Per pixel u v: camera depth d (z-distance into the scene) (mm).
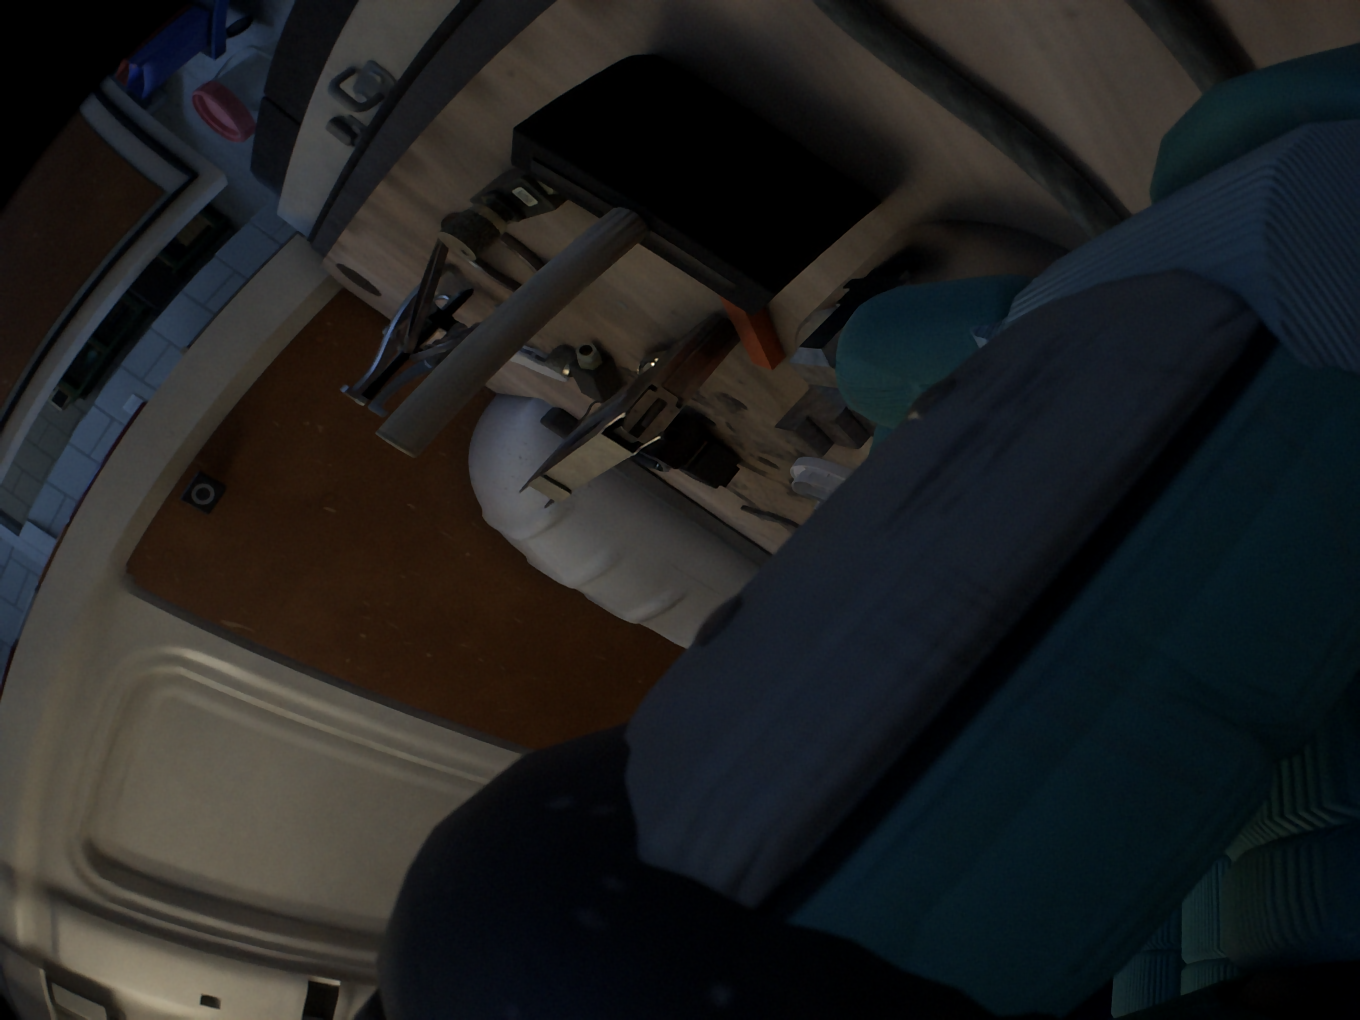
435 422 183
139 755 770
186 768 835
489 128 279
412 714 1091
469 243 298
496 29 211
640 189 191
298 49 311
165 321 2081
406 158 341
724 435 636
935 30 152
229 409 747
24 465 2831
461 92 251
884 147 209
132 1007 595
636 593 1106
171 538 746
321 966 946
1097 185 188
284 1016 839
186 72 1170
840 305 222
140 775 770
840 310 220
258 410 778
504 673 1192
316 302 762
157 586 748
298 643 929
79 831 639
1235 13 113
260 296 689
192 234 3032
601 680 1331
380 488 944
